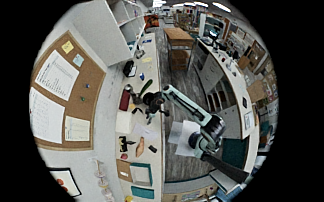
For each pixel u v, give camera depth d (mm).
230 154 566
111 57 479
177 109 1507
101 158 366
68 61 170
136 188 346
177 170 1014
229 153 605
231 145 634
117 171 445
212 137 120
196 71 1765
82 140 261
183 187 623
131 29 478
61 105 161
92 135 353
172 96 254
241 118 398
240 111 429
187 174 917
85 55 292
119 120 641
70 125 204
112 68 659
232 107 599
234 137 474
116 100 735
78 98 288
